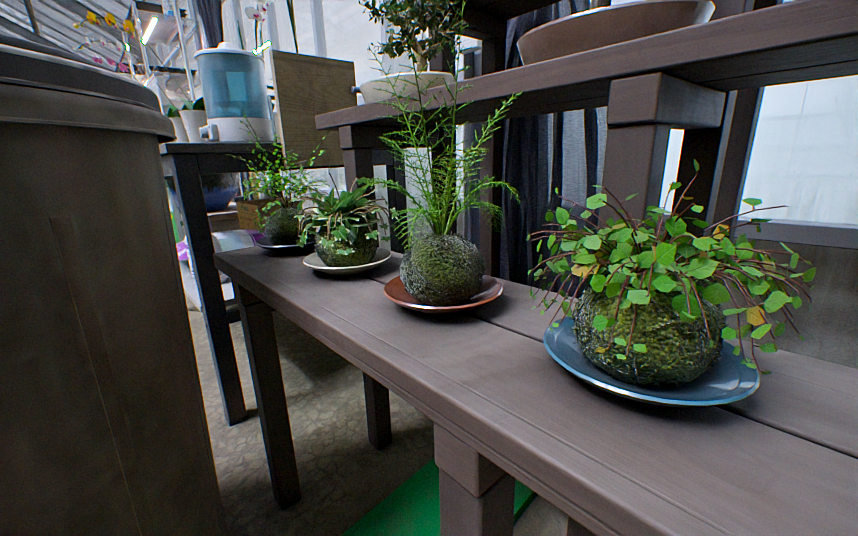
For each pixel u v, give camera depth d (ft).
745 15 0.871
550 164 3.118
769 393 0.773
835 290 2.480
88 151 1.108
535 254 3.249
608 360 0.770
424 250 1.177
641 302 0.616
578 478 0.594
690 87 1.189
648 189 1.122
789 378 0.820
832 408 0.722
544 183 3.155
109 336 1.200
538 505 2.375
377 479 2.616
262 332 2.088
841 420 0.690
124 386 1.261
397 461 2.765
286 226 2.050
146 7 9.543
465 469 0.819
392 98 1.854
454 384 0.846
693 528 0.505
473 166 3.452
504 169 3.375
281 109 2.916
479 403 0.778
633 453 0.634
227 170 2.820
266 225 2.167
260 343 2.092
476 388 0.829
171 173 2.770
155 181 1.440
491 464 0.824
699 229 1.663
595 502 0.577
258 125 3.103
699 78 1.166
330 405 3.430
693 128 1.509
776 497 0.545
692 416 0.716
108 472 1.233
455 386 0.839
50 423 1.073
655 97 1.042
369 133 2.288
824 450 0.625
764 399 0.756
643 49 1.033
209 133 3.046
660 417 0.717
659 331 0.698
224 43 2.999
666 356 0.692
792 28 0.820
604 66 1.114
